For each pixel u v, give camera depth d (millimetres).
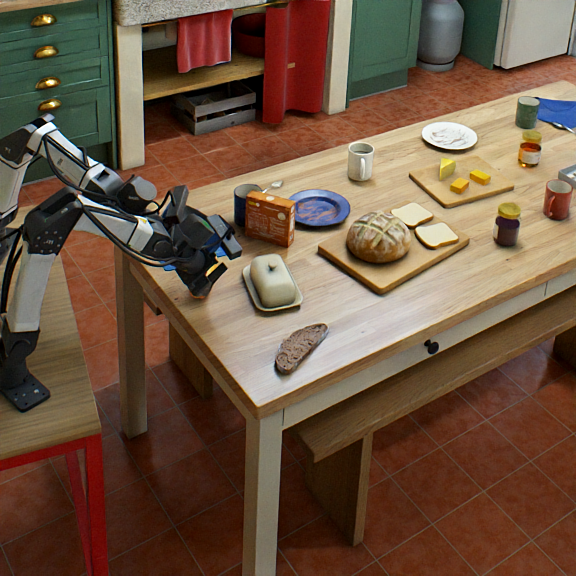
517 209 2573
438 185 2827
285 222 2467
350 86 5040
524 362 3265
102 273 3524
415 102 5128
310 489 2683
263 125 4730
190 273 2180
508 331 2732
